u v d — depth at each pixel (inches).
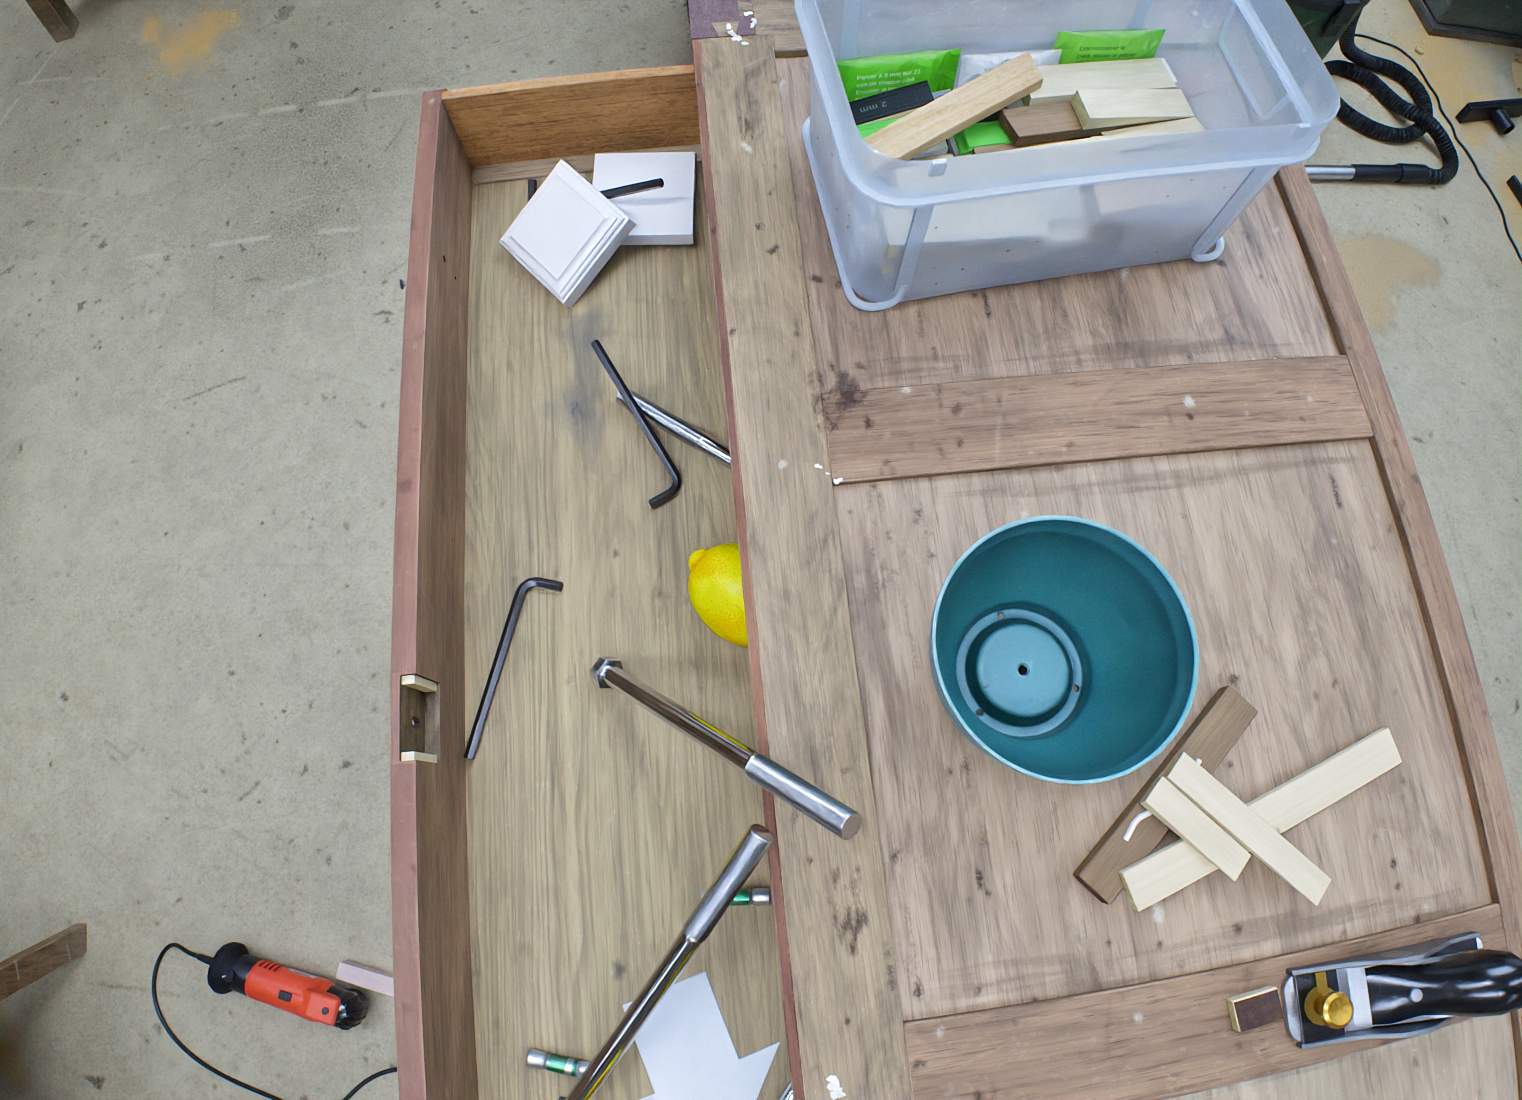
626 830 26.48
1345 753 22.71
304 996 50.65
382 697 59.62
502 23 79.00
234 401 66.14
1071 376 26.09
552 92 30.72
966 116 26.18
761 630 23.39
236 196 72.23
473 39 78.30
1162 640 20.92
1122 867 21.61
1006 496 25.17
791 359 25.93
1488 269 74.56
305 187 72.61
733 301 26.47
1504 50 84.78
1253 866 22.20
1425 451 68.29
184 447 64.83
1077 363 26.60
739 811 26.72
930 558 24.52
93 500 63.25
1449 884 22.12
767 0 30.46
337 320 68.58
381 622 61.22
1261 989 20.80
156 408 65.78
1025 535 21.11
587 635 28.29
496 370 31.15
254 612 61.09
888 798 22.49
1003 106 26.62
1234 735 22.71
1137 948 21.52
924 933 21.52
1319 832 22.51
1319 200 75.83
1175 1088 20.20
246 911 54.85
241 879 55.46
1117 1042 20.53
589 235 30.68
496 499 29.65
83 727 57.97
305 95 75.91
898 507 24.96
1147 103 27.11
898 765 22.76
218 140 74.19
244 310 68.68
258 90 76.10
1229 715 22.87
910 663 23.59
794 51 29.83
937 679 19.41
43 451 64.37
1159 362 26.72
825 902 21.36
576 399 30.86
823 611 23.61
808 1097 19.97
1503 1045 20.74
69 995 52.27
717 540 29.36
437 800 24.34
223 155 73.65
